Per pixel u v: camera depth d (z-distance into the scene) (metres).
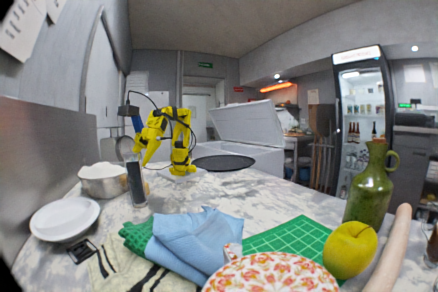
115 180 0.369
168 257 0.133
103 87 0.902
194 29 1.959
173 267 0.129
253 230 0.270
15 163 0.096
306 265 0.080
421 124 0.639
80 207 0.255
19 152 0.114
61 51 0.287
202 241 0.166
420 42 0.457
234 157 0.930
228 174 0.625
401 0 0.398
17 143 0.108
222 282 0.074
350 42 1.201
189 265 0.137
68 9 0.213
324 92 2.085
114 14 0.790
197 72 2.845
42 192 0.187
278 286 0.064
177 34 2.038
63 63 0.328
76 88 0.490
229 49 2.759
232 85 3.237
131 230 0.167
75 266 0.102
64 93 0.382
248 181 0.541
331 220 0.262
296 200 0.375
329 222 0.257
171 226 0.185
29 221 0.098
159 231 0.162
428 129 0.563
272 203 0.374
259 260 0.093
